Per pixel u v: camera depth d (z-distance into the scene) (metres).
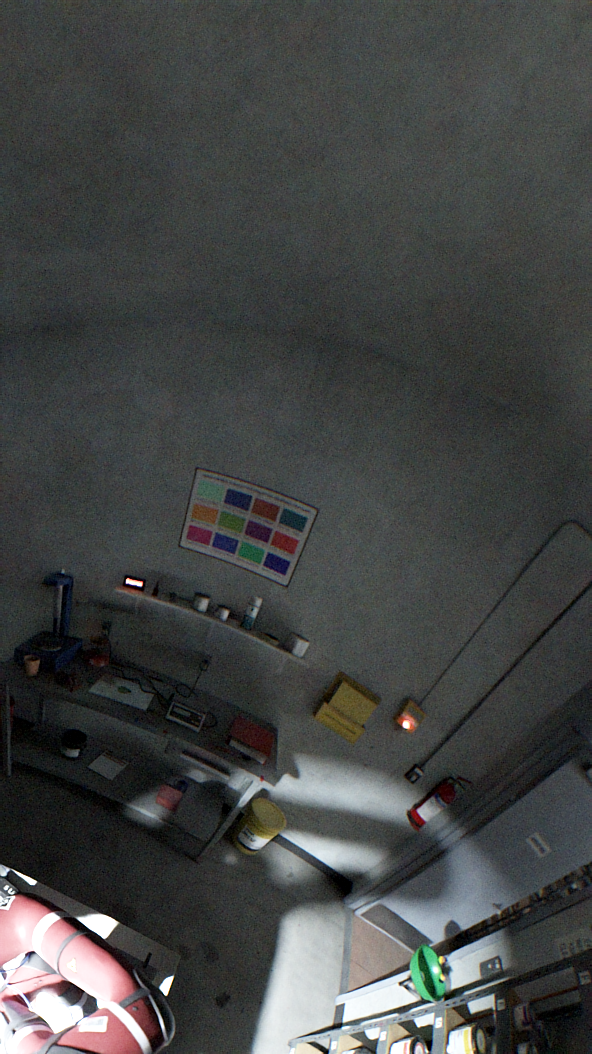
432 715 0.922
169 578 1.288
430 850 1.363
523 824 0.705
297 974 1.992
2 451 0.861
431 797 1.182
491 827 0.896
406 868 1.592
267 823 2.047
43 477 0.975
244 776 1.522
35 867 2.284
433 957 1.044
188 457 0.624
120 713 1.627
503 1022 0.479
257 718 1.716
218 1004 1.924
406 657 0.821
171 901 2.196
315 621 1.034
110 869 2.285
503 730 0.613
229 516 0.812
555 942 0.407
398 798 1.441
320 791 1.838
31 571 1.586
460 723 0.804
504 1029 0.467
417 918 1.765
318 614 0.992
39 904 0.731
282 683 1.451
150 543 1.149
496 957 0.698
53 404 0.548
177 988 1.969
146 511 0.986
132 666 1.874
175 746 1.660
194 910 2.172
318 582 0.851
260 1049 1.809
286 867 2.335
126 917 2.148
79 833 2.399
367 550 0.555
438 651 0.661
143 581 1.313
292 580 0.929
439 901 1.518
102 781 2.346
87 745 2.508
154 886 2.238
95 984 0.542
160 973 1.100
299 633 1.147
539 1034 0.371
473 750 0.834
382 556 0.528
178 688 1.636
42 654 1.704
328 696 1.320
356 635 0.939
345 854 2.057
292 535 0.725
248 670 1.517
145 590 1.388
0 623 2.037
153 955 1.124
